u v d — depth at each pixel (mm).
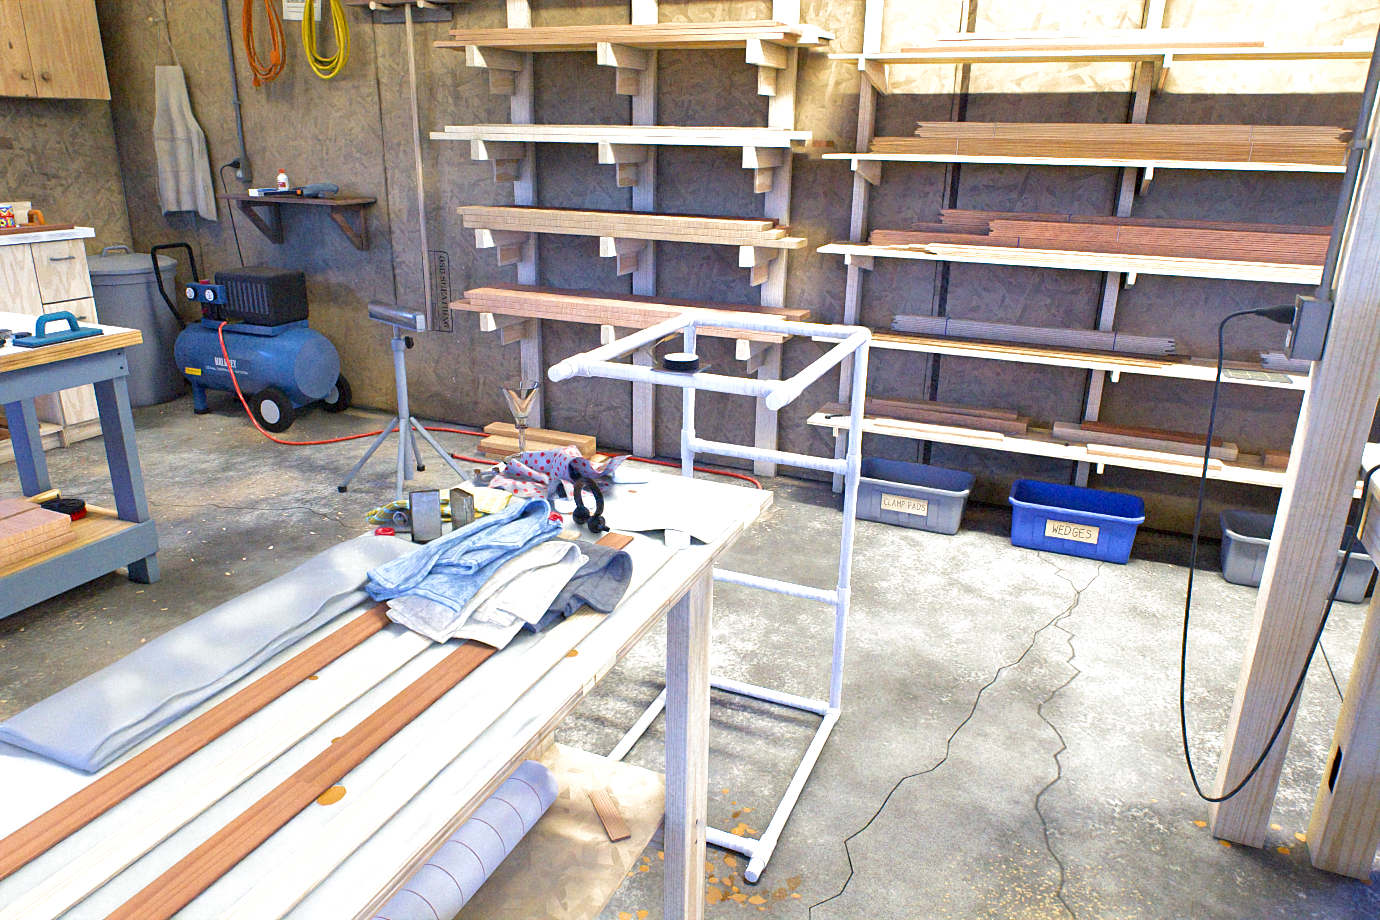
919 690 2392
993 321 3283
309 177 4408
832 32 3311
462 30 3514
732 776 2061
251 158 4513
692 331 2128
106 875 687
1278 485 2831
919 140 3139
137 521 2811
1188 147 2843
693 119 3599
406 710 887
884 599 2859
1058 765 2114
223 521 3339
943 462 3595
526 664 967
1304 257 2762
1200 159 2840
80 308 4018
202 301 4316
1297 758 2153
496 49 3607
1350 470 1626
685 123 3616
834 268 3548
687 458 2220
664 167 3701
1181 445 3066
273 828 735
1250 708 1806
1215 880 1794
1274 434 3123
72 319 2537
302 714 879
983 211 3150
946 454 3582
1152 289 3144
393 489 3662
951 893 1752
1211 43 2661
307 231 4505
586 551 1144
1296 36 2800
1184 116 2969
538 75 3801
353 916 663
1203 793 2032
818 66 3363
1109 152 2930
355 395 4683
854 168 3057
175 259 4908
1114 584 2981
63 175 4621
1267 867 1828
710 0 3447
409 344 3455
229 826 737
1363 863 1790
